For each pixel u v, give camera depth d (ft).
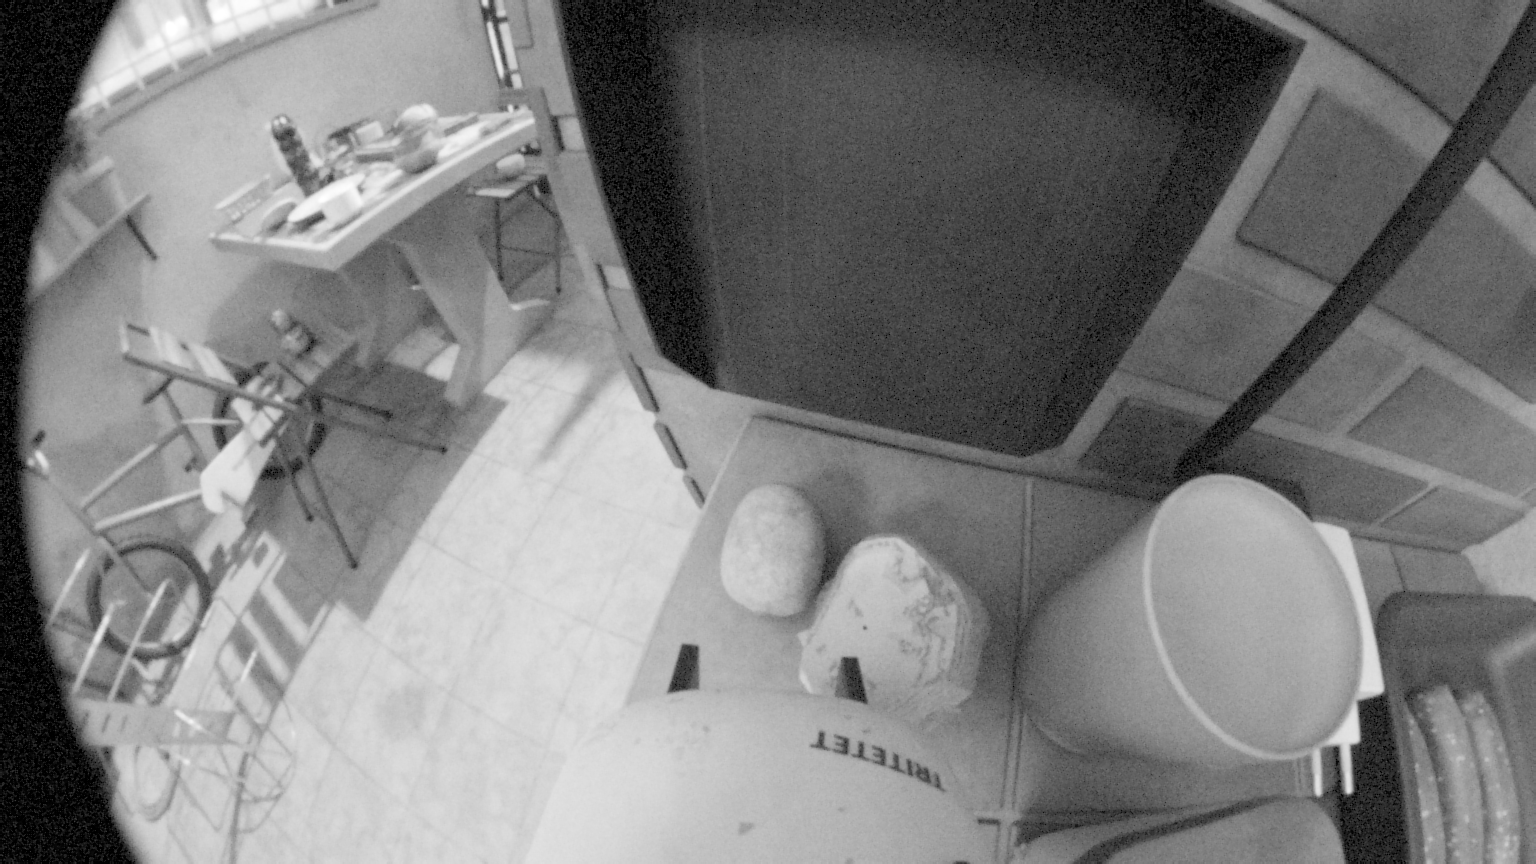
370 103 2.679
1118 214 0.326
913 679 0.368
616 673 2.496
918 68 0.266
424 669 2.006
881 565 0.444
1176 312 0.490
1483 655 0.599
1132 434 0.665
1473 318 0.373
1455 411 0.495
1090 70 0.249
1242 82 0.194
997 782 0.457
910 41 0.252
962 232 0.362
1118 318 0.346
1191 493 0.388
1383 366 0.472
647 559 3.072
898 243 0.379
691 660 0.272
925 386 0.511
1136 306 0.315
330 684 1.570
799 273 0.416
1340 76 0.260
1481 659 0.597
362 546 2.318
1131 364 0.564
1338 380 0.510
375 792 1.307
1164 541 0.487
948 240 0.370
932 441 0.772
